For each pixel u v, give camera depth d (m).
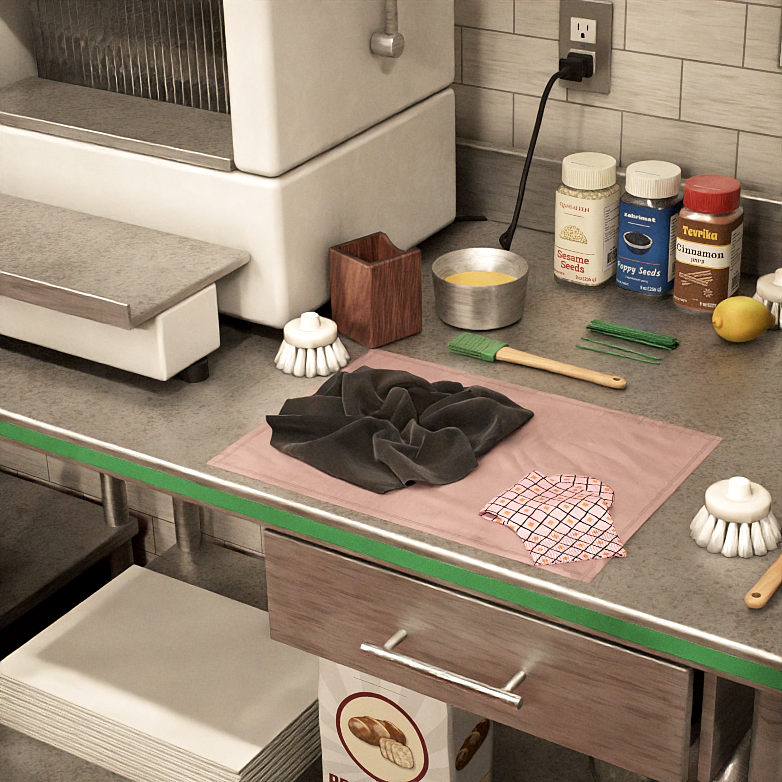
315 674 2.373
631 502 1.672
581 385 1.890
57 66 2.181
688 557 1.588
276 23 1.826
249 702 2.322
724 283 2.010
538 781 2.314
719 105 2.107
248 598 2.706
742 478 1.601
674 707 1.539
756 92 2.075
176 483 1.765
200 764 2.238
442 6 2.097
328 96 1.937
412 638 1.680
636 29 2.126
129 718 2.299
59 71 2.186
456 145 2.289
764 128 2.088
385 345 1.988
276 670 2.383
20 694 2.391
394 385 1.823
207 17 2.021
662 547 1.603
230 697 2.333
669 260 2.056
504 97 2.264
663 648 1.512
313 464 1.739
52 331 1.936
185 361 1.894
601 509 1.646
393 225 2.117
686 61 2.107
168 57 2.078
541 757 2.356
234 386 1.907
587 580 1.557
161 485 1.778
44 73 2.202
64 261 1.936
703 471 1.722
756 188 2.124
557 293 2.102
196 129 2.001
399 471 1.698
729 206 1.976
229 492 1.729
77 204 2.067
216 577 2.760
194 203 1.966
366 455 1.744
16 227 2.028
